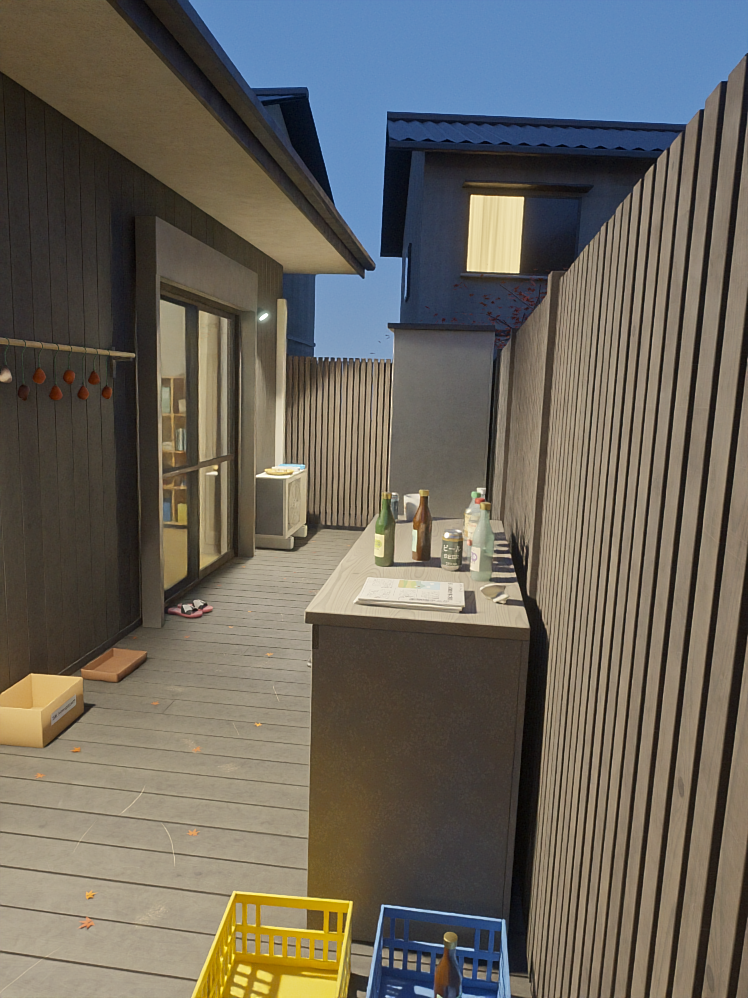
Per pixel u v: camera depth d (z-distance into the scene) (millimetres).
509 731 1689
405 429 5307
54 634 3258
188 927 1857
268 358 6498
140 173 3843
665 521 763
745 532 548
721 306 633
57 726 2827
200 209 4708
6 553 2880
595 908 1006
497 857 1743
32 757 2660
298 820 2332
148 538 4037
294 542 6504
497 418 4948
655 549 796
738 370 583
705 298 673
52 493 3182
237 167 3781
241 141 3266
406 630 1684
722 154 647
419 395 5254
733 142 620
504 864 1744
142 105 2974
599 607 1086
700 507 663
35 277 2971
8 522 2882
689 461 695
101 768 2602
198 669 3538
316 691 1738
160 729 2913
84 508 3461
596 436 1204
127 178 3704
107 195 3513
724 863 554
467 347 5155
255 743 2825
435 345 5182
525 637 1648
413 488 5368
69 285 3226
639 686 831
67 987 1659
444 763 1723
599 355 1206
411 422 5293
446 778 1729
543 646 1741
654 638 780
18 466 2928
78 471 3389
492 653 1664
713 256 657
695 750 636
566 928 1218
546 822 1526
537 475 1902
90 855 2123
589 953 1025
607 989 902
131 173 3743
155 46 2364
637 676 842
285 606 4604
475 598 1858
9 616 2922
